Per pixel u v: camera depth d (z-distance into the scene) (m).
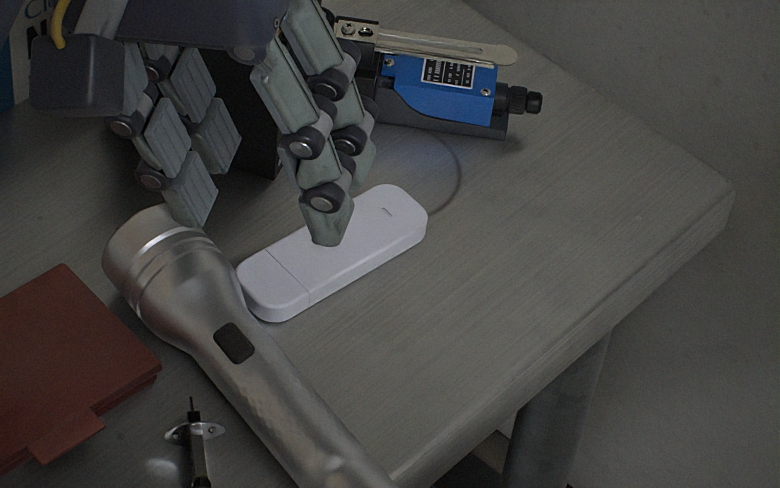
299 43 0.656
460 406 0.756
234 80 0.795
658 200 0.846
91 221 0.805
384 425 0.746
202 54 0.789
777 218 1.192
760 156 1.173
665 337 1.343
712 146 1.200
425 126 0.861
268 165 0.825
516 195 0.840
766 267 1.225
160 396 0.745
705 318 1.299
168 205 0.758
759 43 1.120
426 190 0.837
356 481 0.691
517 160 0.855
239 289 0.748
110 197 0.816
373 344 0.774
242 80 0.793
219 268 0.742
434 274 0.803
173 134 0.700
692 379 1.347
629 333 1.371
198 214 0.729
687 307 1.307
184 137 0.709
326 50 0.664
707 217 0.848
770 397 1.294
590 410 1.460
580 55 1.243
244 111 0.806
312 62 0.664
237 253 0.800
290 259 0.786
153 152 0.695
